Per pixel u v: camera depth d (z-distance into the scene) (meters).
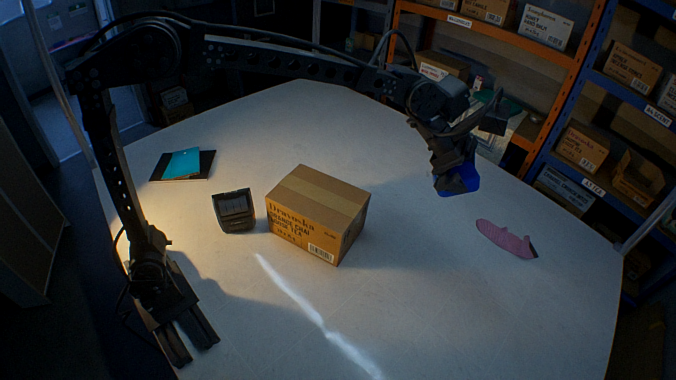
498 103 0.400
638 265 0.949
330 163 1.035
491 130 0.421
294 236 0.749
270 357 0.565
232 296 0.662
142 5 2.062
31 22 0.561
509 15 0.987
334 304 0.661
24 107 1.728
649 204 0.818
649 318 0.750
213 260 0.731
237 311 0.636
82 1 3.329
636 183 0.824
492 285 0.696
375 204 0.899
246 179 0.960
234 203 0.720
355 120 1.262
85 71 0.232
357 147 1.113
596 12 0.652
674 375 0.475
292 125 1.212
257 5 1.391
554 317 0.616
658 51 0.715
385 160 1.062
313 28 1.429
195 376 0.519
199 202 0.876
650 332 0.696
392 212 0.877
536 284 0.692
